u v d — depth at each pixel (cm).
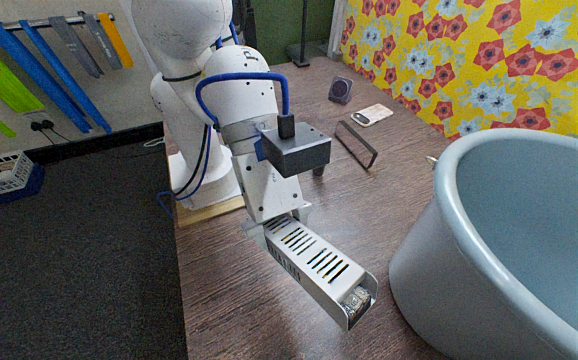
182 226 47.5
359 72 96.5
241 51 23.5
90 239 128.6
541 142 28.3
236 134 24.6
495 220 37.9
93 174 160.5
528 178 31.8
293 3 159.0
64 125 155.1
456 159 25.1
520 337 19.2
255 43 134.8
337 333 36.4
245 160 25.3
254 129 24.5
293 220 30.4
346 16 93.7
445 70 63.7
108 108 158.7
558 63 43.8
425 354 34.8
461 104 62.4
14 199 144.1
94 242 127.4
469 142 27.0
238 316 37.8
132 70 148.3
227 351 34.8
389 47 78.7
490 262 17.6
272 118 25.4
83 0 117.4
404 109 79.0
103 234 130.7
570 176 29.0
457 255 22.3
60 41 124.8
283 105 15.1
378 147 65.9
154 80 32.8
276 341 35.6
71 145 163.6
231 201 51.6
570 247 31.3
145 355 95.1
